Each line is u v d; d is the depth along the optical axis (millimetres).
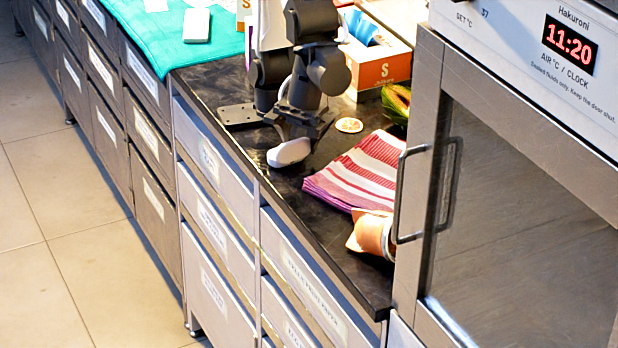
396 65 1908
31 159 3224
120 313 2611
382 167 1689
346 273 1469
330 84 1529
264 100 1805
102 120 2845
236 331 2141
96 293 2675
